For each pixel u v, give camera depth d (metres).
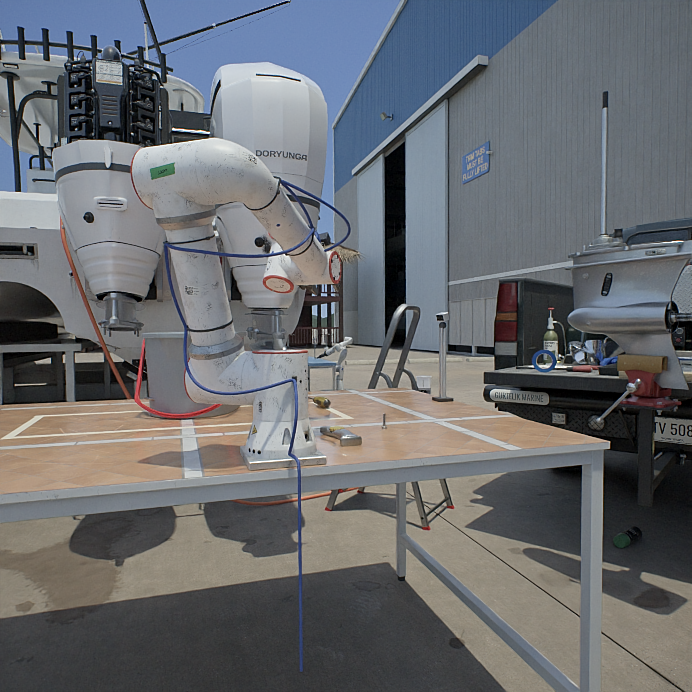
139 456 1.171
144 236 2.498
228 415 1.710
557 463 1.258
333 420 1.605
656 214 12.736
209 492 1.023
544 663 1.491
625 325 2.215
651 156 12.834
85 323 3.140
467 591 1.898
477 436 1.359
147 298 3.103
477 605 1.803
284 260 1.327
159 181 0.979
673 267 2.110
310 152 2.568
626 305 2.227
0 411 1.826
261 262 2.637
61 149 2.351
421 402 1.972
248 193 0.984
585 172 14.922
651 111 12.803
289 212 1.087
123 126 2.510
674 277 2.111
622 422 2.939
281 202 1.054
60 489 0.938
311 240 1.192
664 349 2.151
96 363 8.988
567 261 15.678
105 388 5.457
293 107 2.492
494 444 1.266
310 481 1.082
